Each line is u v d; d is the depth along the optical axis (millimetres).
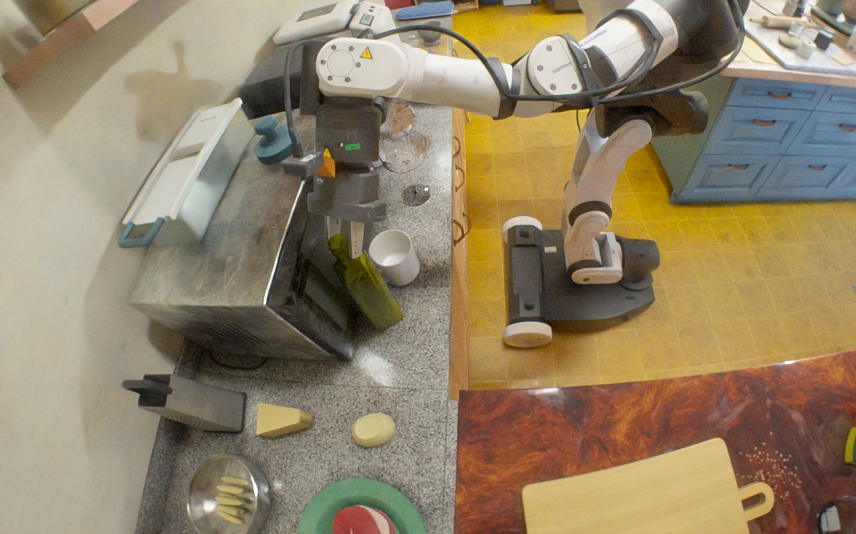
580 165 1018
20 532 293
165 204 508
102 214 527
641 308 1354
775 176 1376
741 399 478
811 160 1242
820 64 887
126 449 517
